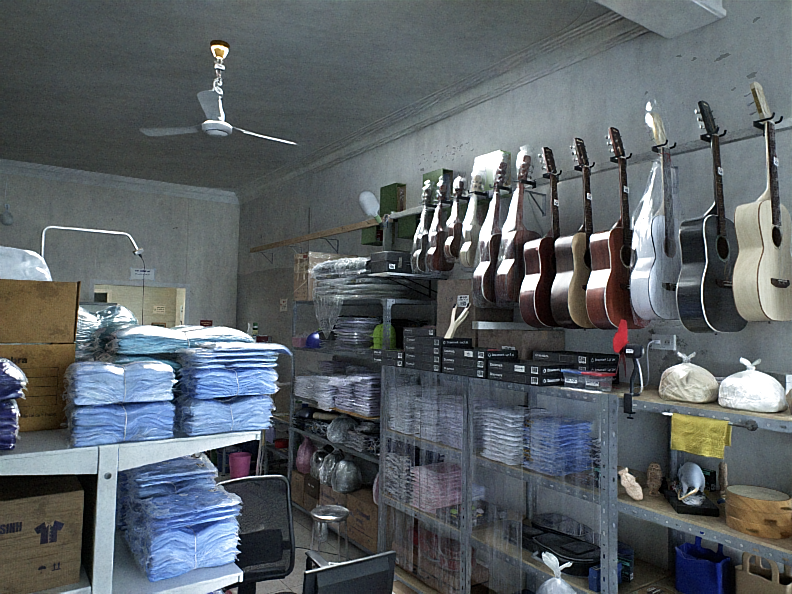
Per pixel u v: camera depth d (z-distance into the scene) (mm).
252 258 7980
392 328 4536
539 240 3225
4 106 5030
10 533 1846
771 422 2133
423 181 4689
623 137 3328
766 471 2648
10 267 2186
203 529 2249
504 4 3237
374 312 5391
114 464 1973
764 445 2660
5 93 4729
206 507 2232
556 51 3669
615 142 2971
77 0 3296
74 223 7276
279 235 7263
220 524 2262
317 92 4554
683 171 3029
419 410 3954
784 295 2367
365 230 5205
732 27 2863
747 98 2789
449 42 3690
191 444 2121
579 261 3045
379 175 5429
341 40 3694
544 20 3400
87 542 2125
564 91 3692
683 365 2505
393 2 3239
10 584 1842
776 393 2198
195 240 8108
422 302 4530
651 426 3109
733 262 2581
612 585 2629
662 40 3161
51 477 2108
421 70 4112
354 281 4753
